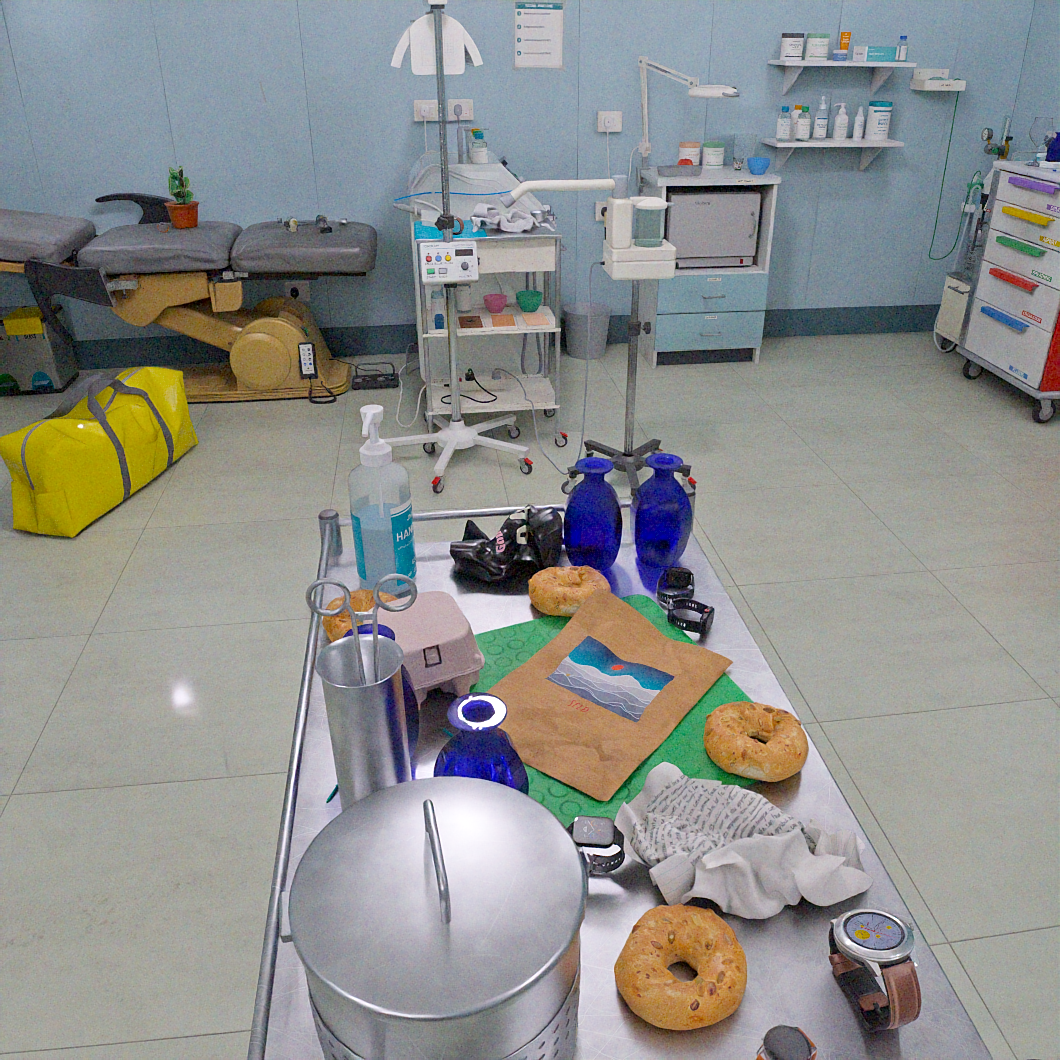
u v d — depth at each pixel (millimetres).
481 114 4071
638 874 677
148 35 3750
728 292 4169
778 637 2405
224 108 3922
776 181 3953
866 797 1898
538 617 977
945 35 4151
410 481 3251
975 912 1640
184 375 4107
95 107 3851
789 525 2948
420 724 827
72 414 3111
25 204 3995
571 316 4340
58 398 4032
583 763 765
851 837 688
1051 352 3531
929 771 1962
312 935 473
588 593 962
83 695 2204
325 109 3978
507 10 3884
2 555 2805
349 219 4214
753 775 750
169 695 2205
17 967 1547
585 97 4092
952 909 1647
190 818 1856
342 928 474
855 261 4623
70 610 2533
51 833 1817
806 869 642
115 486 3017
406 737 648
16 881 1710
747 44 4069
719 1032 567
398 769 643
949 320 4368
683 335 4241
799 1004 583
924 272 4697
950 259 4680
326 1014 478
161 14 3720
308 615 2509
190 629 2451
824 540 2860
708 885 624
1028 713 2124
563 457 3426
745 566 2724
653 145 4230
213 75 3855
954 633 2413
